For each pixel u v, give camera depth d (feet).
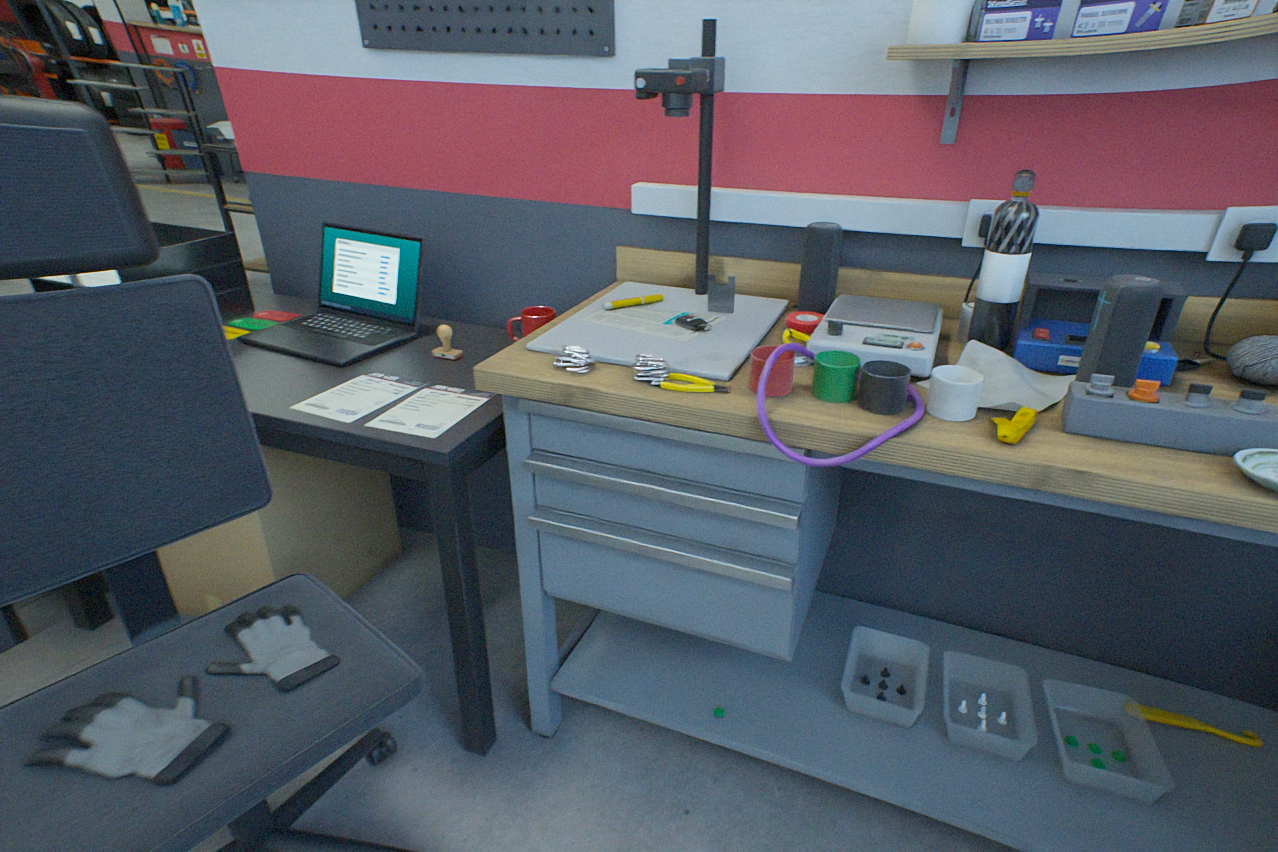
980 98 4.526
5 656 6.481
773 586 4.104
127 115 36.257
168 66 27.773
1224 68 4.140
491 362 4.265
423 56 5.718
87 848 3.346
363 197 6.441
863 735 4.938
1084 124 4.403
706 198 5.029
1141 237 4.397
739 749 4.887
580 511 4.548
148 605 4.550
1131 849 4.360
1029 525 5.475
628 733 5.620
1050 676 5.431
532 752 5.474
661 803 5.118
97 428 3.962
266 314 6.485
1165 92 4.238
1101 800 4.595
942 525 5.719
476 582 4.914
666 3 4.943
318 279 7.001
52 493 3.898
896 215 4.805
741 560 4.188
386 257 6.049
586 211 5.736
